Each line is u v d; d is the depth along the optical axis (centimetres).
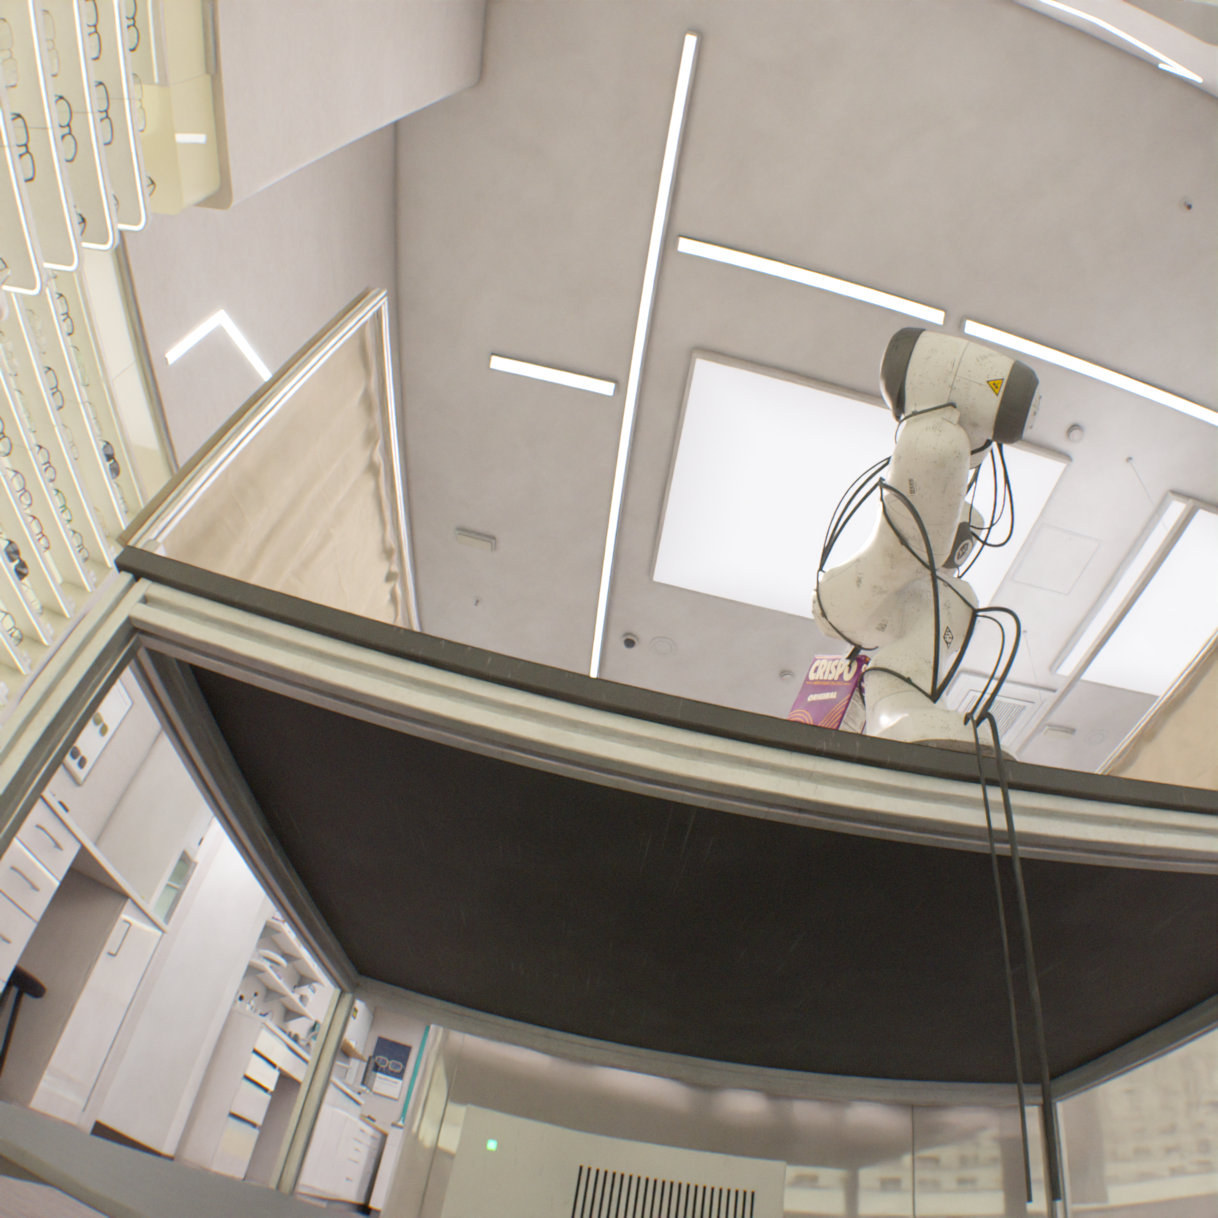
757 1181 71.3
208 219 216.2
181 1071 265.5
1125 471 417.6
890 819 66.0
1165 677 517.7
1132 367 375.8
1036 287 356.9
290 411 100.2
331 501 118.8
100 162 123.6
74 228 121.5
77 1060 173.0
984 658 529.2
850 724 129.1
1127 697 543.4
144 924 215.9
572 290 386.9
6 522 165.9
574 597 531.6
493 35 305.8
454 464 467.8
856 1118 152.9
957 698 555.0
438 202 360.1
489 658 67.5
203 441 245.5
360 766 80.9
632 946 105.4
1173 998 111.3
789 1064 146.0
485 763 76.1
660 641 549.8
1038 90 297.0
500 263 380.0
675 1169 70.9
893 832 67.5
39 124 106.6
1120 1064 129.6
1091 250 340.0
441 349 415.8
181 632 61.6
